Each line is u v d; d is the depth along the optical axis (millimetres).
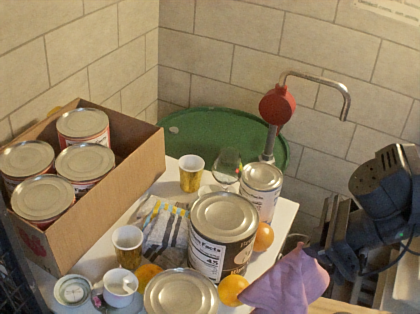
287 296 572
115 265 966
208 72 1858
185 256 996
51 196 891
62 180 937
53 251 837
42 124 1123
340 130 1713
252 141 1676
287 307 576
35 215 839
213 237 841
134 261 940
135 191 1098
